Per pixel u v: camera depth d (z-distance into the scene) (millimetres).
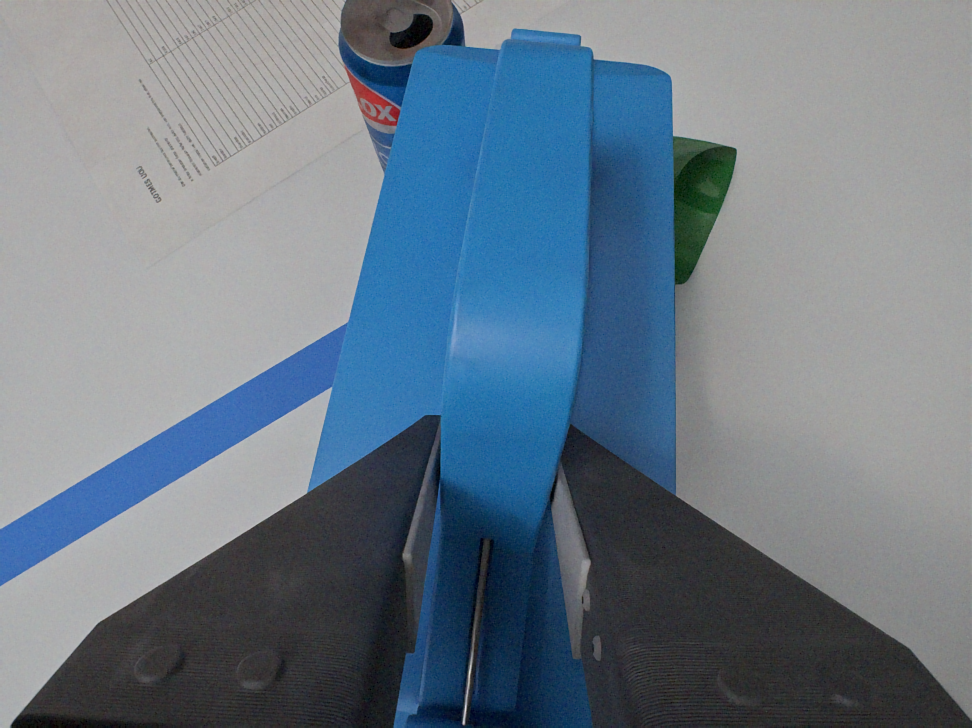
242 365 356
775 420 329
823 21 394
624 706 55
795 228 357
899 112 373
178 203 386
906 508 313
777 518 315
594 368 157
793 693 53
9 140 409
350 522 83
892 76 380
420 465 105
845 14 394
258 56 413
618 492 94
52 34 431
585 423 151
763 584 69
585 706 126
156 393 355
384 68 266
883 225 354
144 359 361
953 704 52
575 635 80
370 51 265
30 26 435
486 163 102
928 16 390
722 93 384
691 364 339
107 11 433
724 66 389
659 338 163
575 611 80
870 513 313
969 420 322
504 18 408
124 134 403
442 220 176
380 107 288
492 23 408
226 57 414
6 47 432
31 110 415
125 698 51
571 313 86
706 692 53
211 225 381
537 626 131
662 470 148
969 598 299
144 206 387
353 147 390
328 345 355
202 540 331
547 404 87
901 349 334
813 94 380
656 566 73
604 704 64
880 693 53
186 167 393
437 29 267
